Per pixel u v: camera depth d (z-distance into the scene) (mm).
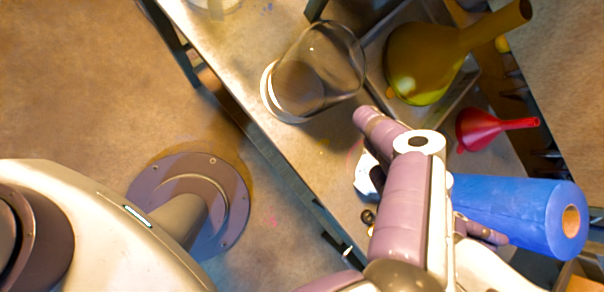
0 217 221
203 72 877
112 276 292
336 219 424
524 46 443
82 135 911
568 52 403
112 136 945
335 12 434
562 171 1827
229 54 364
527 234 274
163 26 568
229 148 1108
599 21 354
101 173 929
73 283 278
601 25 355
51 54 884
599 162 476
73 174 318
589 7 352
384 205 59
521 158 1946
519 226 280
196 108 1060
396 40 448
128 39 973
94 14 934
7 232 221
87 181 323
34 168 278
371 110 112
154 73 1004
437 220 51
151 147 993
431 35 411
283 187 1199
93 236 286
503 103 1877
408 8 494
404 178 62
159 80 1010
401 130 84
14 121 842
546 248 262
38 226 241
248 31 375
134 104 975
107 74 945
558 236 260
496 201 306
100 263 288
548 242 257
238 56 368
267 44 386
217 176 1043
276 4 393
